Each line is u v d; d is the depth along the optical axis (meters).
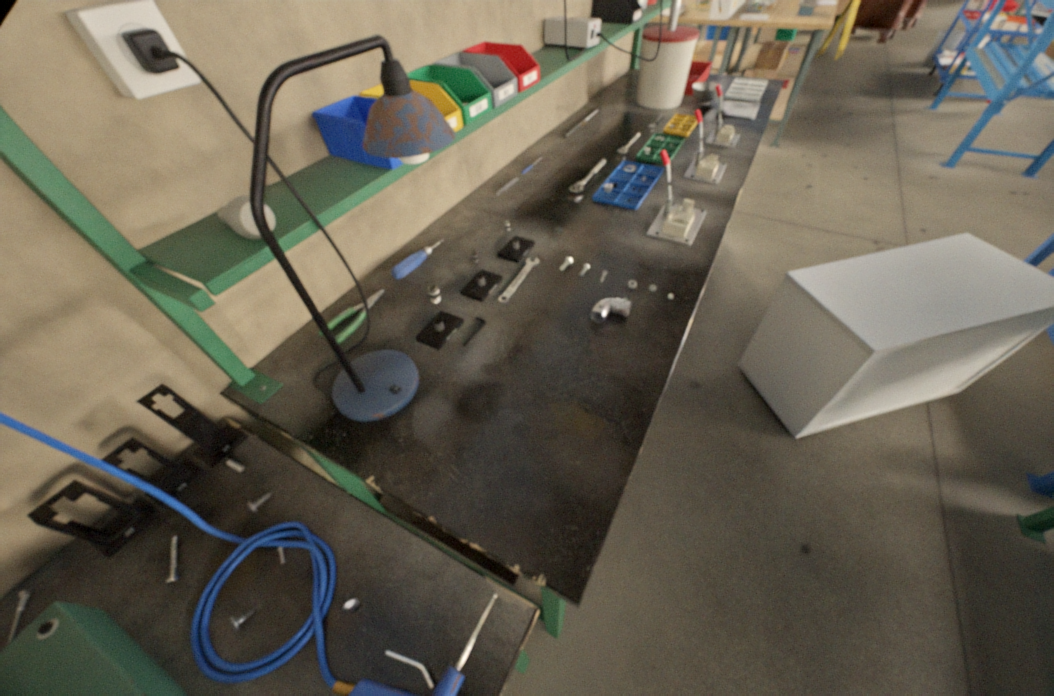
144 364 0.628
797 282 1.381
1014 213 2.594
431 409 0.704
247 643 0.529
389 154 0.562
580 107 1.696
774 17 2.965
